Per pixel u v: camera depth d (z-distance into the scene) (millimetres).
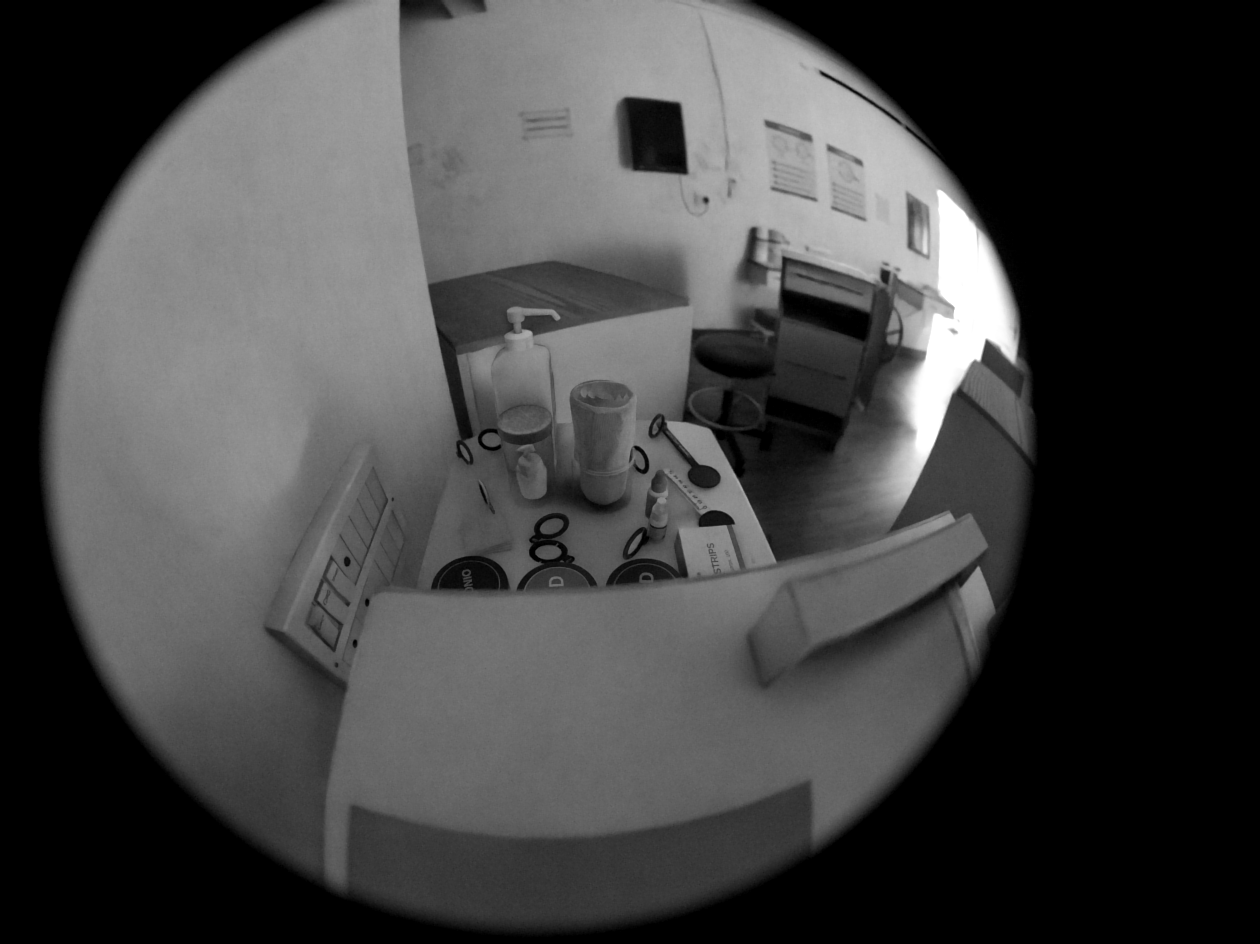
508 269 1382
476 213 2122
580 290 1011
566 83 1540
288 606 228
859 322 1222
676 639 139
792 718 96
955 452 536
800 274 1165
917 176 1241
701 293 2394
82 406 74
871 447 1499
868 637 111
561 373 870
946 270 4947
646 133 1686
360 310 411
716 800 77
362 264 406
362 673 134
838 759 70
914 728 57
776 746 88
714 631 139
